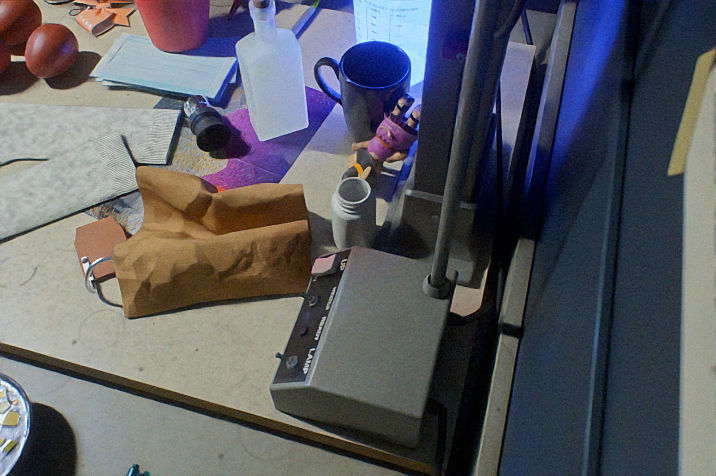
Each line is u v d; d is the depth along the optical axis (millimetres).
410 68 739
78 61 914
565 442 327
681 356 197
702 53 251
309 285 651
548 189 699
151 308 687
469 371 690
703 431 167
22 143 819
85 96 875
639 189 297
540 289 566
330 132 835
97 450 649
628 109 360
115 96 875
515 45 923
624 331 266
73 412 671
